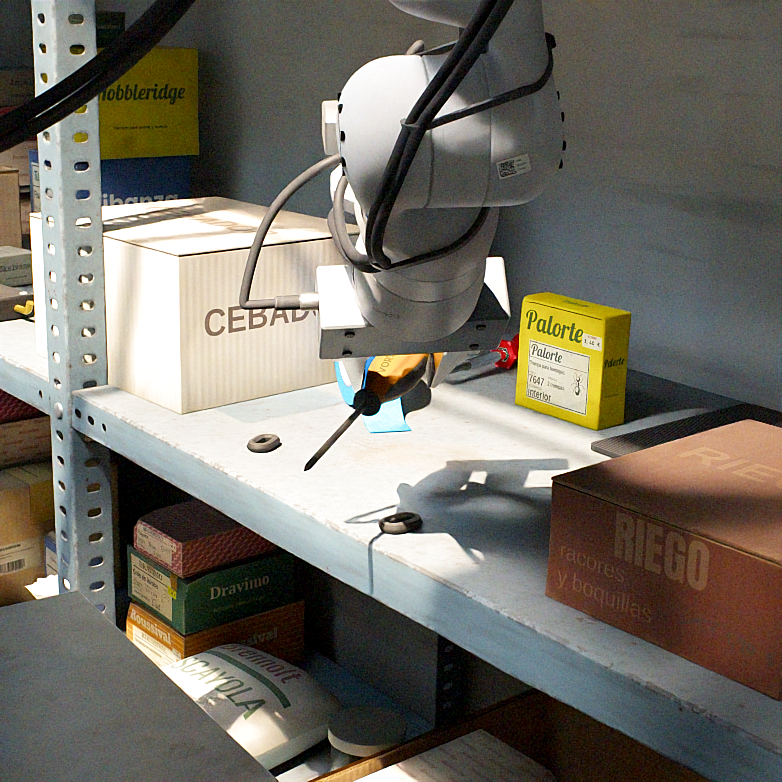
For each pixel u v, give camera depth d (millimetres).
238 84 1900
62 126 1195
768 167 1247
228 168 1953
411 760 1268
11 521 1951
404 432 1164
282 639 1860
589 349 1171
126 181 1830
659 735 743
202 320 1189
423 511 987
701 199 1311
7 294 1527
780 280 1256
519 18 585
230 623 1795
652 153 1349
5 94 1963
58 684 682
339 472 1063
